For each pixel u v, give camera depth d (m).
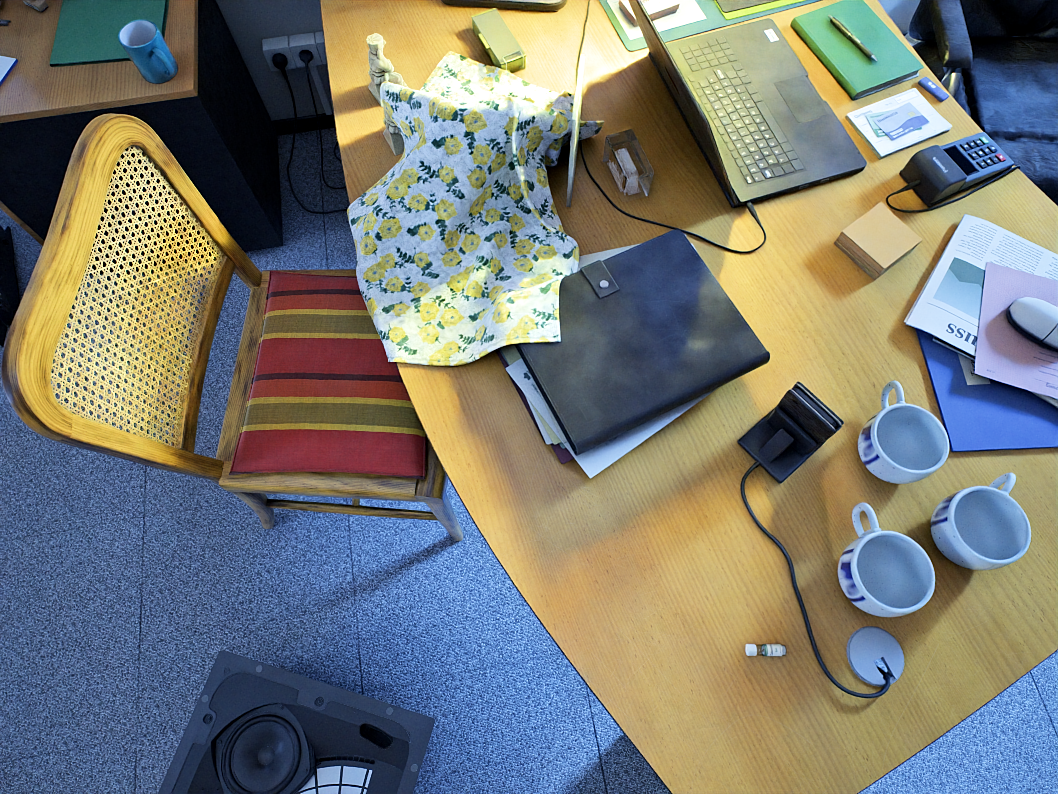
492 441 1.027
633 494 0.995
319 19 1.883
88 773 1.518
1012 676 0.900
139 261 1.956
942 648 0.913
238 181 1.748
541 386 1.021
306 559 1.694
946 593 0.940
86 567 1.689
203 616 1.643
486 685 1.582
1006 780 1.504
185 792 1.391
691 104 1.007
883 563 0.946
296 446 1.289
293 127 2.186
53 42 1.539
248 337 1.422
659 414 0.984
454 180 1.095
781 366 1.071
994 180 1.198
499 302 1.045
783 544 0.966
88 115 1.495
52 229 1.011
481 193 1.134
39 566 1.690
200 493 1.759
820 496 0.992
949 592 0.940
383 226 1.116
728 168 1.199
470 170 1.089
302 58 1.918
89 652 1.614
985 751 1.526
